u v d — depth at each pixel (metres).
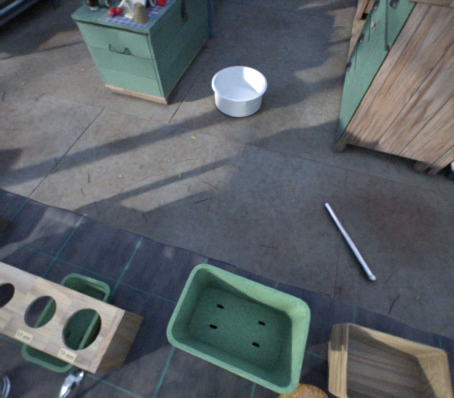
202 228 1.414
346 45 2.354
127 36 1.507
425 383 0.377
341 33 2.460
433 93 1.200
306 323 0.342
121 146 1.714
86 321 0.472
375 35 1.365
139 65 1.656
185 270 0.522
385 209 1.479
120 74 1.774
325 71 2.151
